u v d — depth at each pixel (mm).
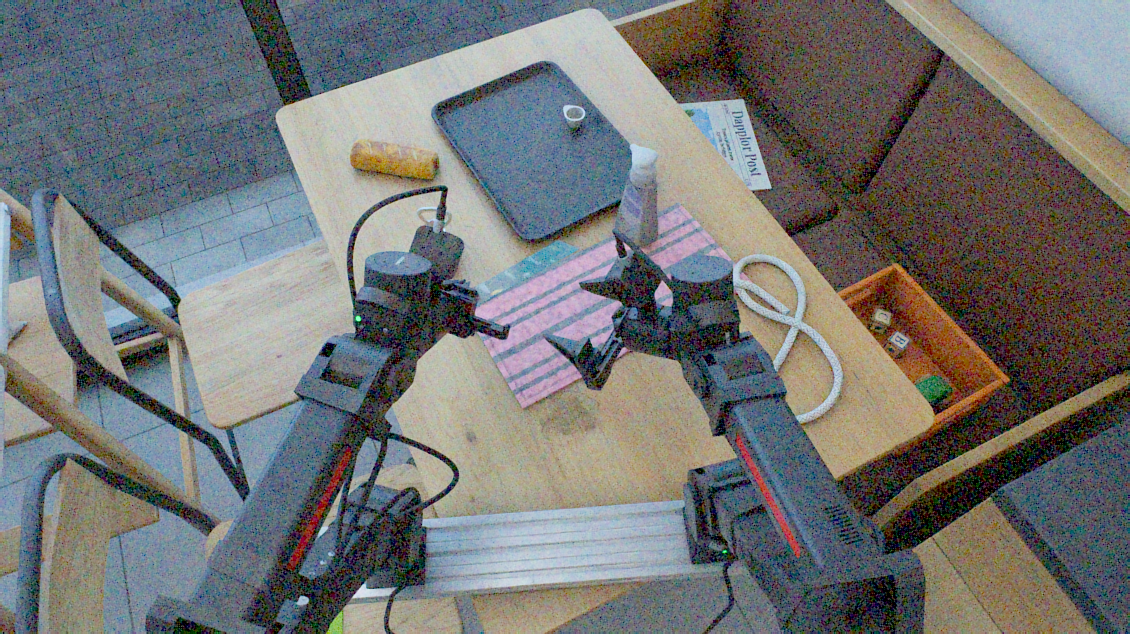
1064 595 746
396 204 1247
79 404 1873
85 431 1236
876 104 1454
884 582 567
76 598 921
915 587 532
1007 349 1348
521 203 1240
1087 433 1368
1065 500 762
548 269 1166
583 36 1475
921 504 1243
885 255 1634
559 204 1237
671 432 1021
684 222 1213
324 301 1486
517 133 1327
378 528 740
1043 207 1204
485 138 1322
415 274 679
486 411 1042
